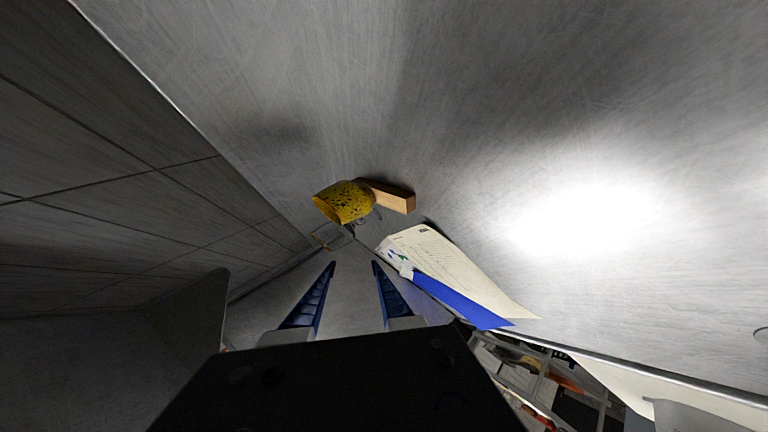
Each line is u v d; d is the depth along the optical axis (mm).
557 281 212
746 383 161
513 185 159
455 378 67
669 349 185
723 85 73
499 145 142
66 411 201
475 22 102
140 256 277
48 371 215
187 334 357
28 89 124
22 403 186
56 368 222
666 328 169
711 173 91
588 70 91
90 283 261
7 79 118
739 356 147
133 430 223
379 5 124
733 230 100
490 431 53
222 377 61
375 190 281
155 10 121
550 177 136
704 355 166
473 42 109
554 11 84
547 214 159
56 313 265
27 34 111
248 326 521
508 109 122
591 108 99
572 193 135
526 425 2302
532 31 92
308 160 311
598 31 81
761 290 111
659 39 74
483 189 181
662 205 110
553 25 87
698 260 119
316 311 110
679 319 155
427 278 520
